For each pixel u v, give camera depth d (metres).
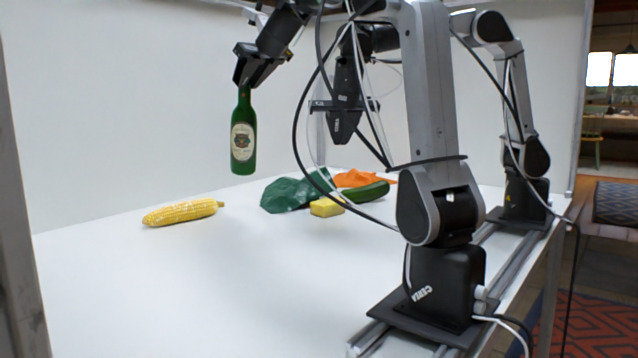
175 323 0.542
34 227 0.889
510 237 0.840
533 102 1.176
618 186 4.908
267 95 1.409
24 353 0.099
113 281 0.664
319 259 0.746
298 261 0.738
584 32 1.055
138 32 1.025
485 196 1.163
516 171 0.853
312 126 1.623
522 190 0.849
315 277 0.674
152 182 1.105
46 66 0.871
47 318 0.553
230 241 0.840
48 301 0.599
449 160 0.484
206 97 1.212
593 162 6.524
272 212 1.029
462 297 0.468
